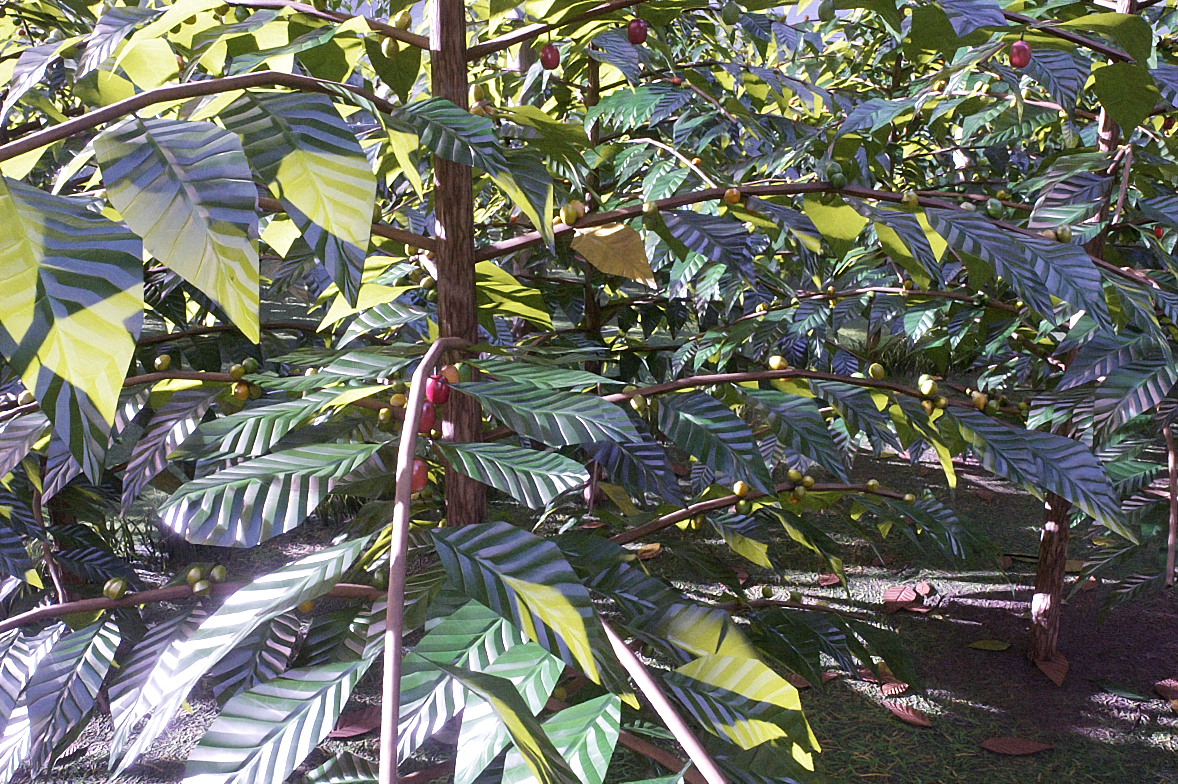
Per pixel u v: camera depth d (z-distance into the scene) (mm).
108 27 737
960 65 1094
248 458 720
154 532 2069
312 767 1335
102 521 1280
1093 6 1419
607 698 473
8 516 1044
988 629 1688
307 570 366
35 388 293
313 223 402
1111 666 1569
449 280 704
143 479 720
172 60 849
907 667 1146
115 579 716
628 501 1663
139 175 372
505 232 1969
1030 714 1442
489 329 1230
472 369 727
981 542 1075
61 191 1454
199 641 359
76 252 325
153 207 367
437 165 687
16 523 1043
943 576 1890
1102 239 1392
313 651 719
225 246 365
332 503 2289
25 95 869
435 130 542
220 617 365
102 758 1350
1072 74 1058
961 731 1402
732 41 1990
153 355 1443
